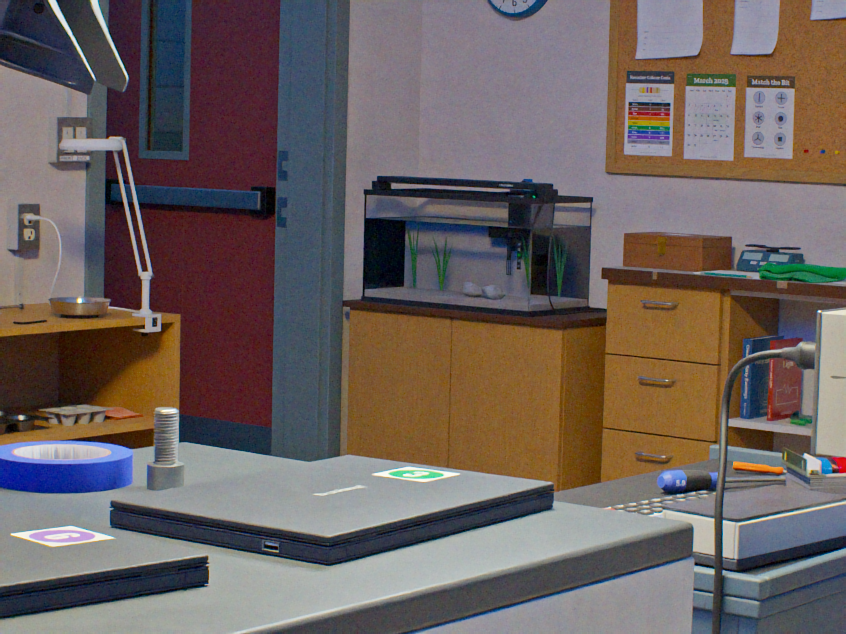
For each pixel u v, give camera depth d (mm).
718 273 5691
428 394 6228
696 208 6074
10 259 5451
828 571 1850
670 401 5823
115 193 7453
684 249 5837
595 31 6249
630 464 5916
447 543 1552
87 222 5632
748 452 2456
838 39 5745
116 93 7505
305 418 6474
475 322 6107
